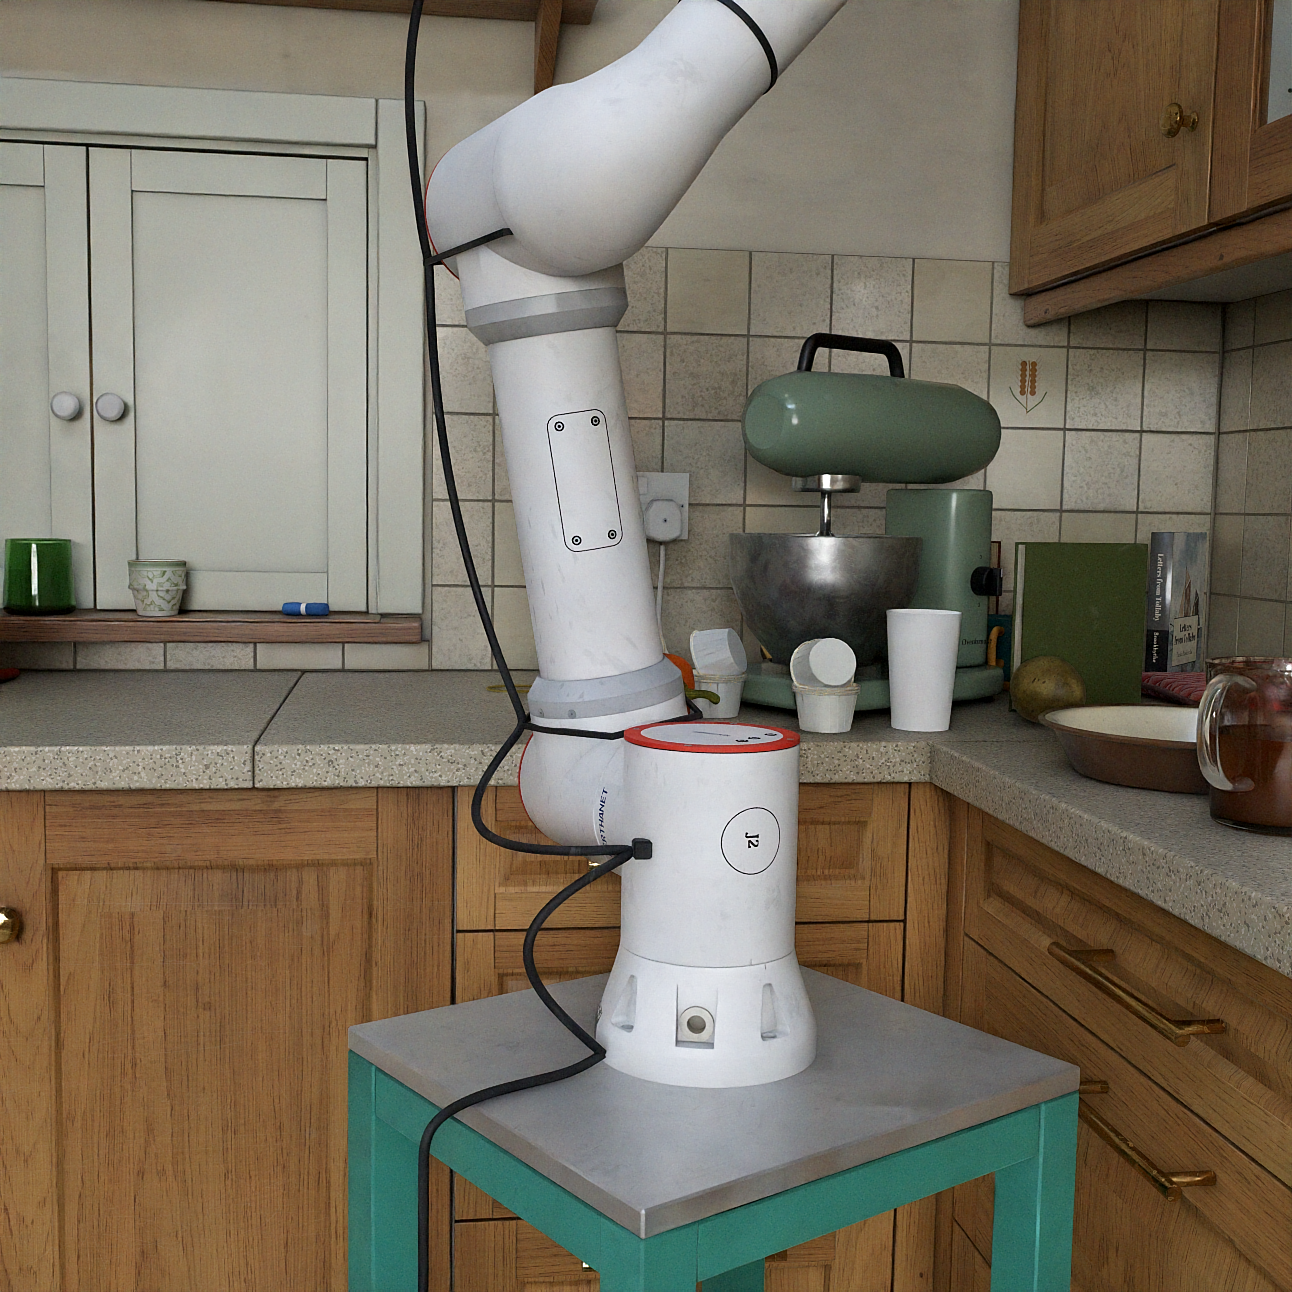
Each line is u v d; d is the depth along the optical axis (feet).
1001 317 6.754
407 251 6.330
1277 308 6.471
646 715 3.533
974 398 5.750
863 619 5.286
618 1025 3.238
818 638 5.312
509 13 6.250
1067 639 5.500
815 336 5.395
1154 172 5.447
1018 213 6.619
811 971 3.925
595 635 3.515
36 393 6.256
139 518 6.363
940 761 4.693
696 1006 3.159
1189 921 3.179
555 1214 2.802
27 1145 4.624
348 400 6.414
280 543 6.456
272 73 6.235
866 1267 5.064
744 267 6.566
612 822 3.325
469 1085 3.115
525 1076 3.169
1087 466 6.879
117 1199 4.683
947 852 4.961
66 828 4.551
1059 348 6.807
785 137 6.565
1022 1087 3.167
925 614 4.930
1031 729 5.091
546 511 3.479
